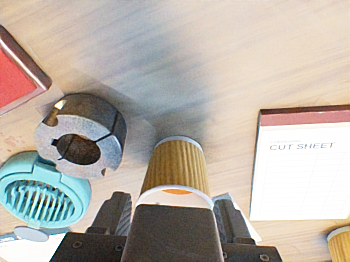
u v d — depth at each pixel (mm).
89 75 220
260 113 229
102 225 143
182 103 232
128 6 185
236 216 160
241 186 297
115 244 121
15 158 273
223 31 193
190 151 240
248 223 336
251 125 243
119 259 113
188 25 191
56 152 231
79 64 214
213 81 218
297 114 224
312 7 180
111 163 236
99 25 194
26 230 325
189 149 241
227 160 273
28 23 196
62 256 112
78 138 258
